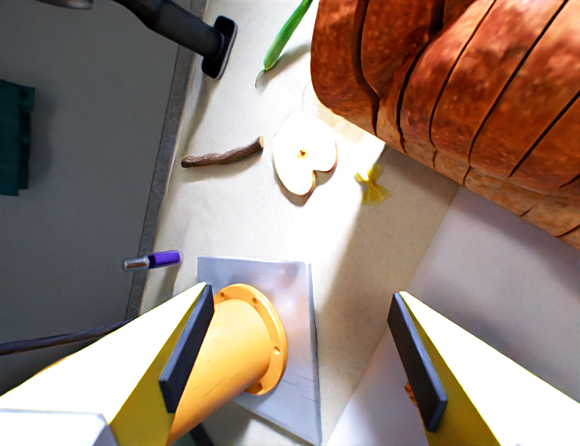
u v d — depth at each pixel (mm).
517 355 186
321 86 133
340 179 261
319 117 269
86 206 1486
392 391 238
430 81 95
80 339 193
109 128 1398
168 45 1421
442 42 91
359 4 101
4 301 1417
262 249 326
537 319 179
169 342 63
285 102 296
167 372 60
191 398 220
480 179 126
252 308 309
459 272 204
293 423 295
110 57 1274
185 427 222
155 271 484
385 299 240
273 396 311
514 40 74
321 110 268
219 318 277
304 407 285
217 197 371
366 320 251
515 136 82
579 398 170
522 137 81
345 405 268
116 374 52
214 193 375
